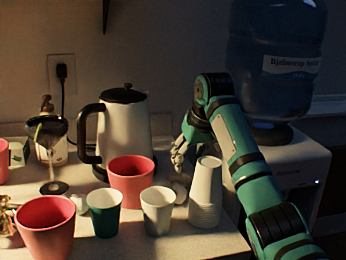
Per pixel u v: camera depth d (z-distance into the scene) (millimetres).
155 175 912
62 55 966
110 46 1003
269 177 545
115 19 976
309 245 396
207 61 1115
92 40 980
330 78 1403
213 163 692
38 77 974
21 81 963
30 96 988
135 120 823
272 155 902
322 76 1386
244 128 602
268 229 482
